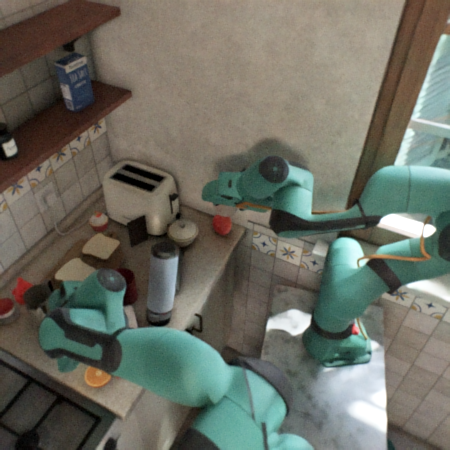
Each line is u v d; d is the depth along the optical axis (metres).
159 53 1.355
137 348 0.743
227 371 0.701
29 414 1.160
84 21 1.201
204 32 1.239
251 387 0.679
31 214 1.468
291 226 1.018
